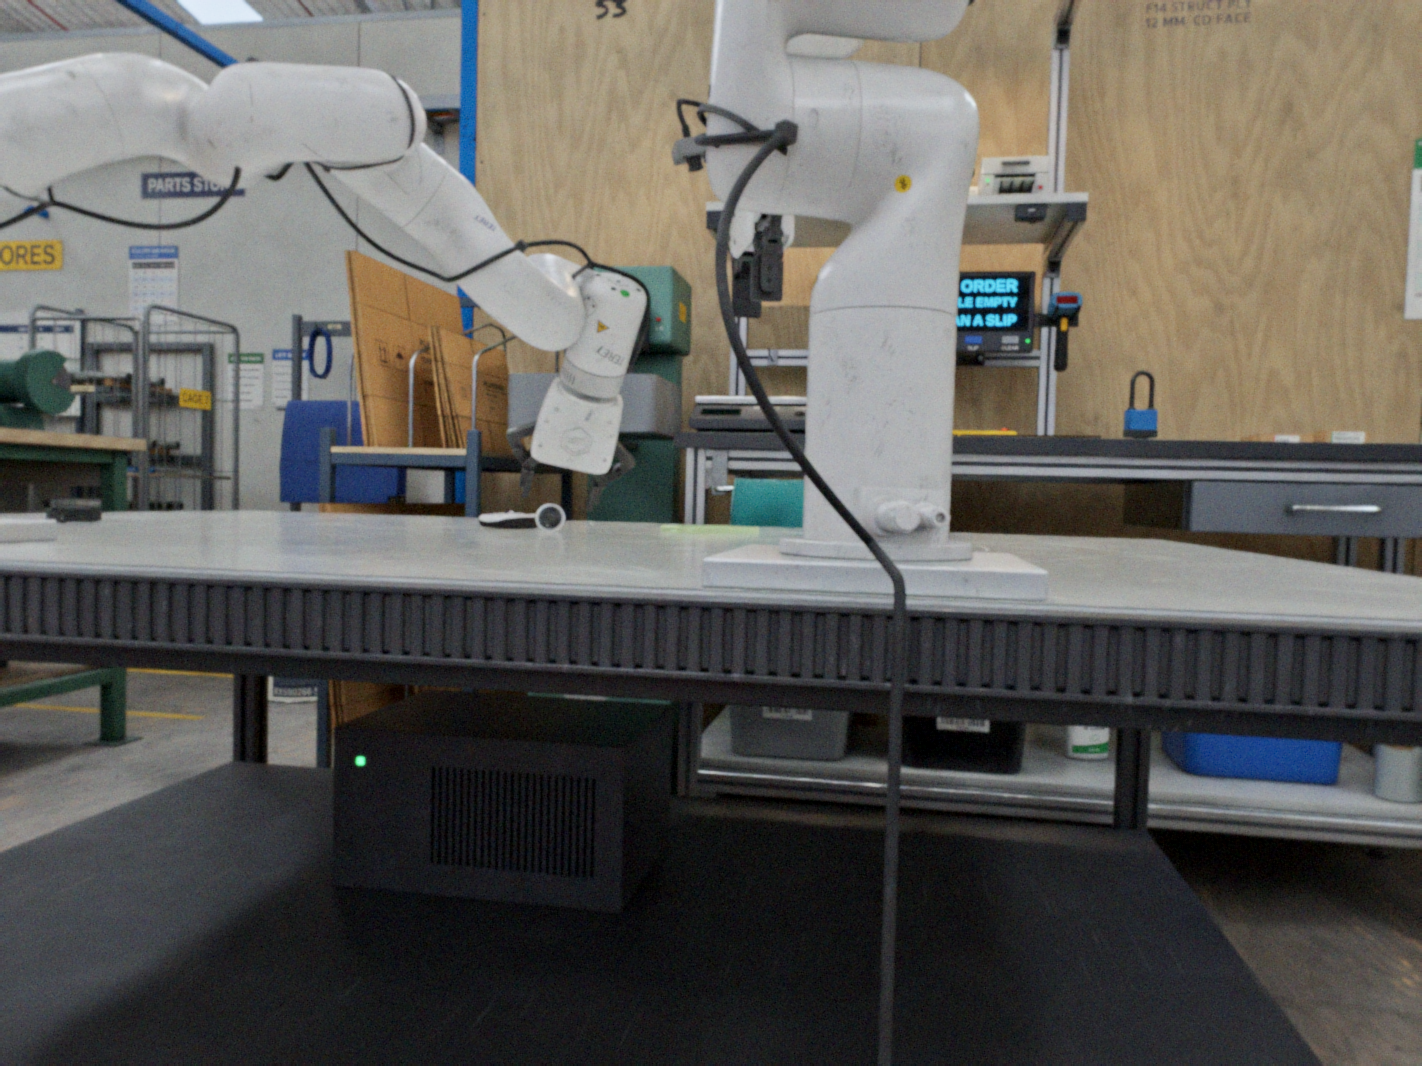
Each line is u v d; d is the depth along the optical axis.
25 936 1.238
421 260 5.380
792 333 2.757
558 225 2.862
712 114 0.648
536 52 2.856
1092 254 2.615
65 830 1.614
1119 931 1.336
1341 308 2.517
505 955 1.219
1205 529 1.899
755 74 0.612
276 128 0.916
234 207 5.560
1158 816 1.949
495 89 2.881
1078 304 2.218
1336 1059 1.492
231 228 5.568
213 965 1.176
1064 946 1.286
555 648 0.590
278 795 1.822
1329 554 2.542
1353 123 2.498
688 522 2.090
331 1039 1.025
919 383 0.644
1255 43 2.531
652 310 2.394
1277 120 2.528
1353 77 2.495
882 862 1.566
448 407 2.322
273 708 3.627
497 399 2.567
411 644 0.602
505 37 2.870
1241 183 2.547
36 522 0.887
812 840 1.658
